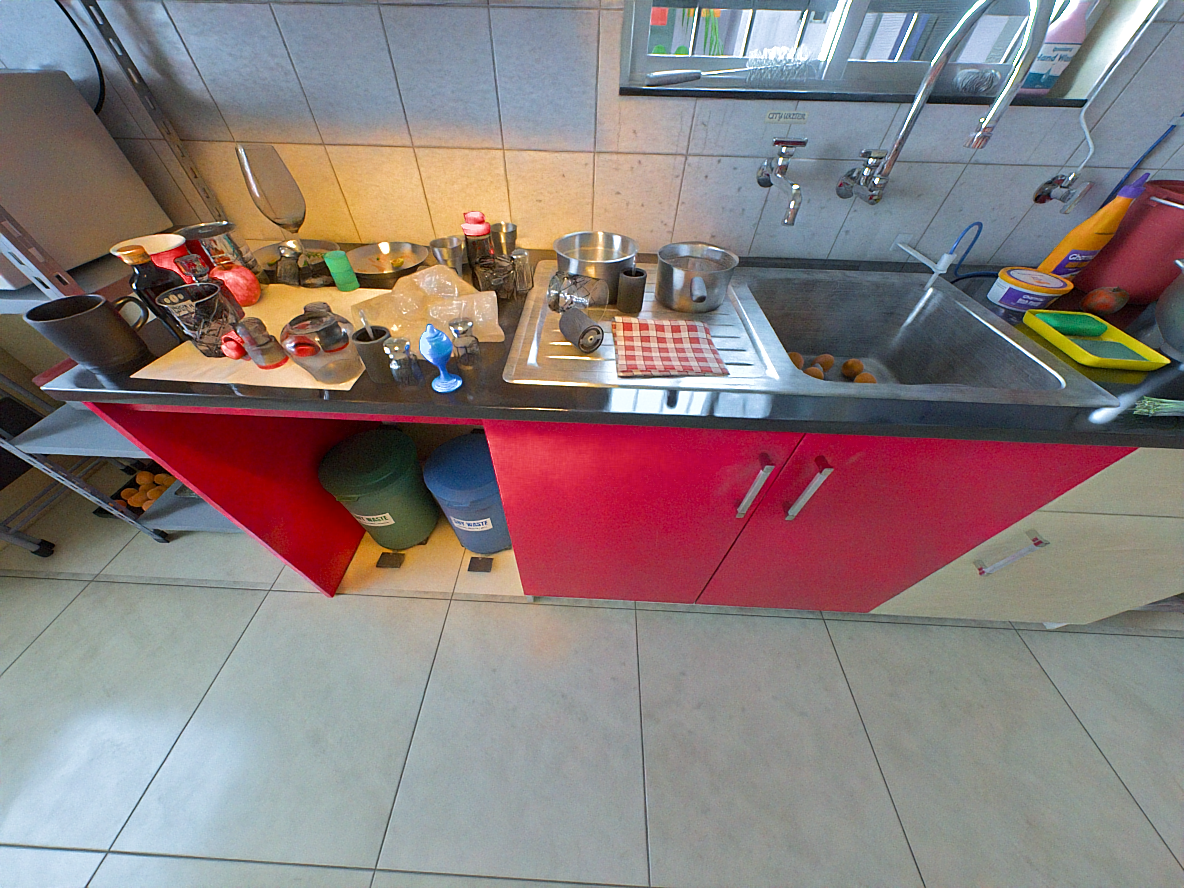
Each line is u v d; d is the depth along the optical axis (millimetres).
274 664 1082
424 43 707
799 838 860
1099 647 1150
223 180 886
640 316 744
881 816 888
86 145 727
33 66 755
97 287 694
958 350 787
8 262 638
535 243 957
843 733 994
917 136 772
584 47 701
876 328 940
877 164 758
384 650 1111
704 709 1025
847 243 924
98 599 1198
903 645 1145
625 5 719
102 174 752
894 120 756
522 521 812
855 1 706
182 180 889
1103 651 1142
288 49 721
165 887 795
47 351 1287
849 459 621
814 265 926
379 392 564
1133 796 919
